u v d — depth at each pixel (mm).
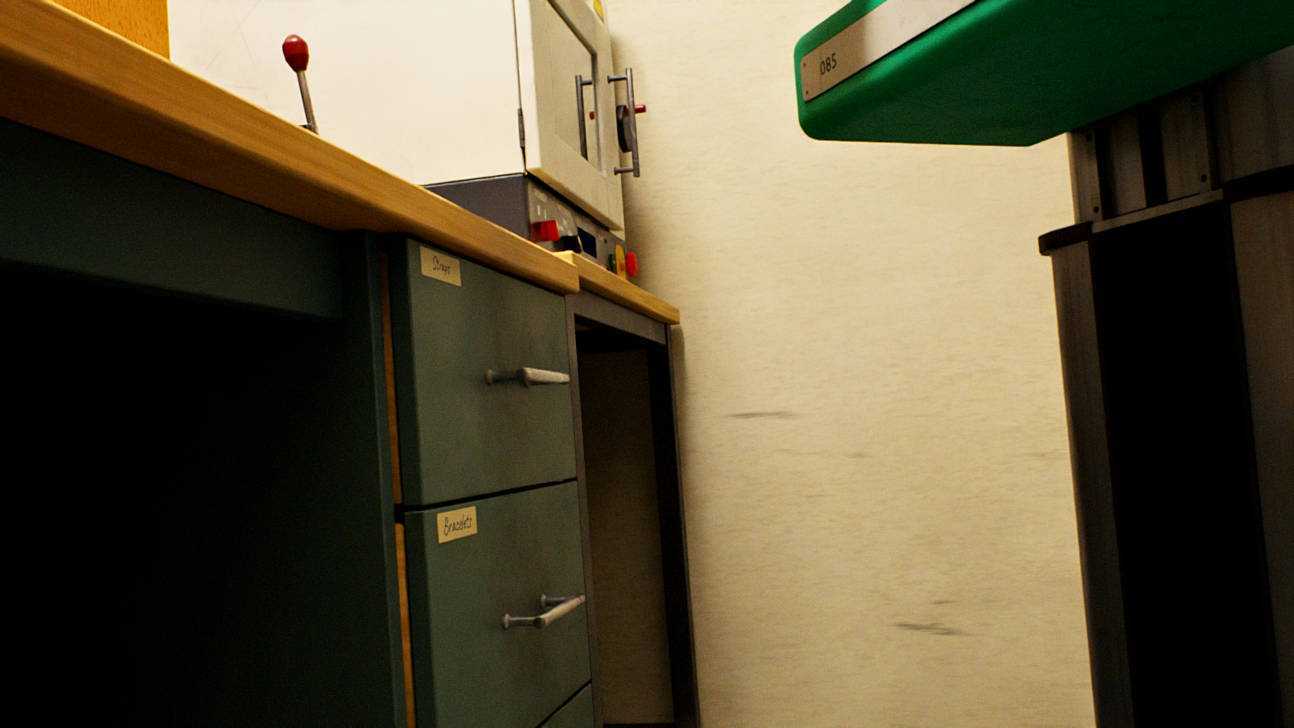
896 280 1778
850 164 1801
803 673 1785
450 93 1305
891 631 1759
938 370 1759
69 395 803
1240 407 819
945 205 1767
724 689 1811
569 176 1402
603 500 1866
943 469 1752
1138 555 914
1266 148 812
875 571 1768
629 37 1887
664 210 1863
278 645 761
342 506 755
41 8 425
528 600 961
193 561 777
